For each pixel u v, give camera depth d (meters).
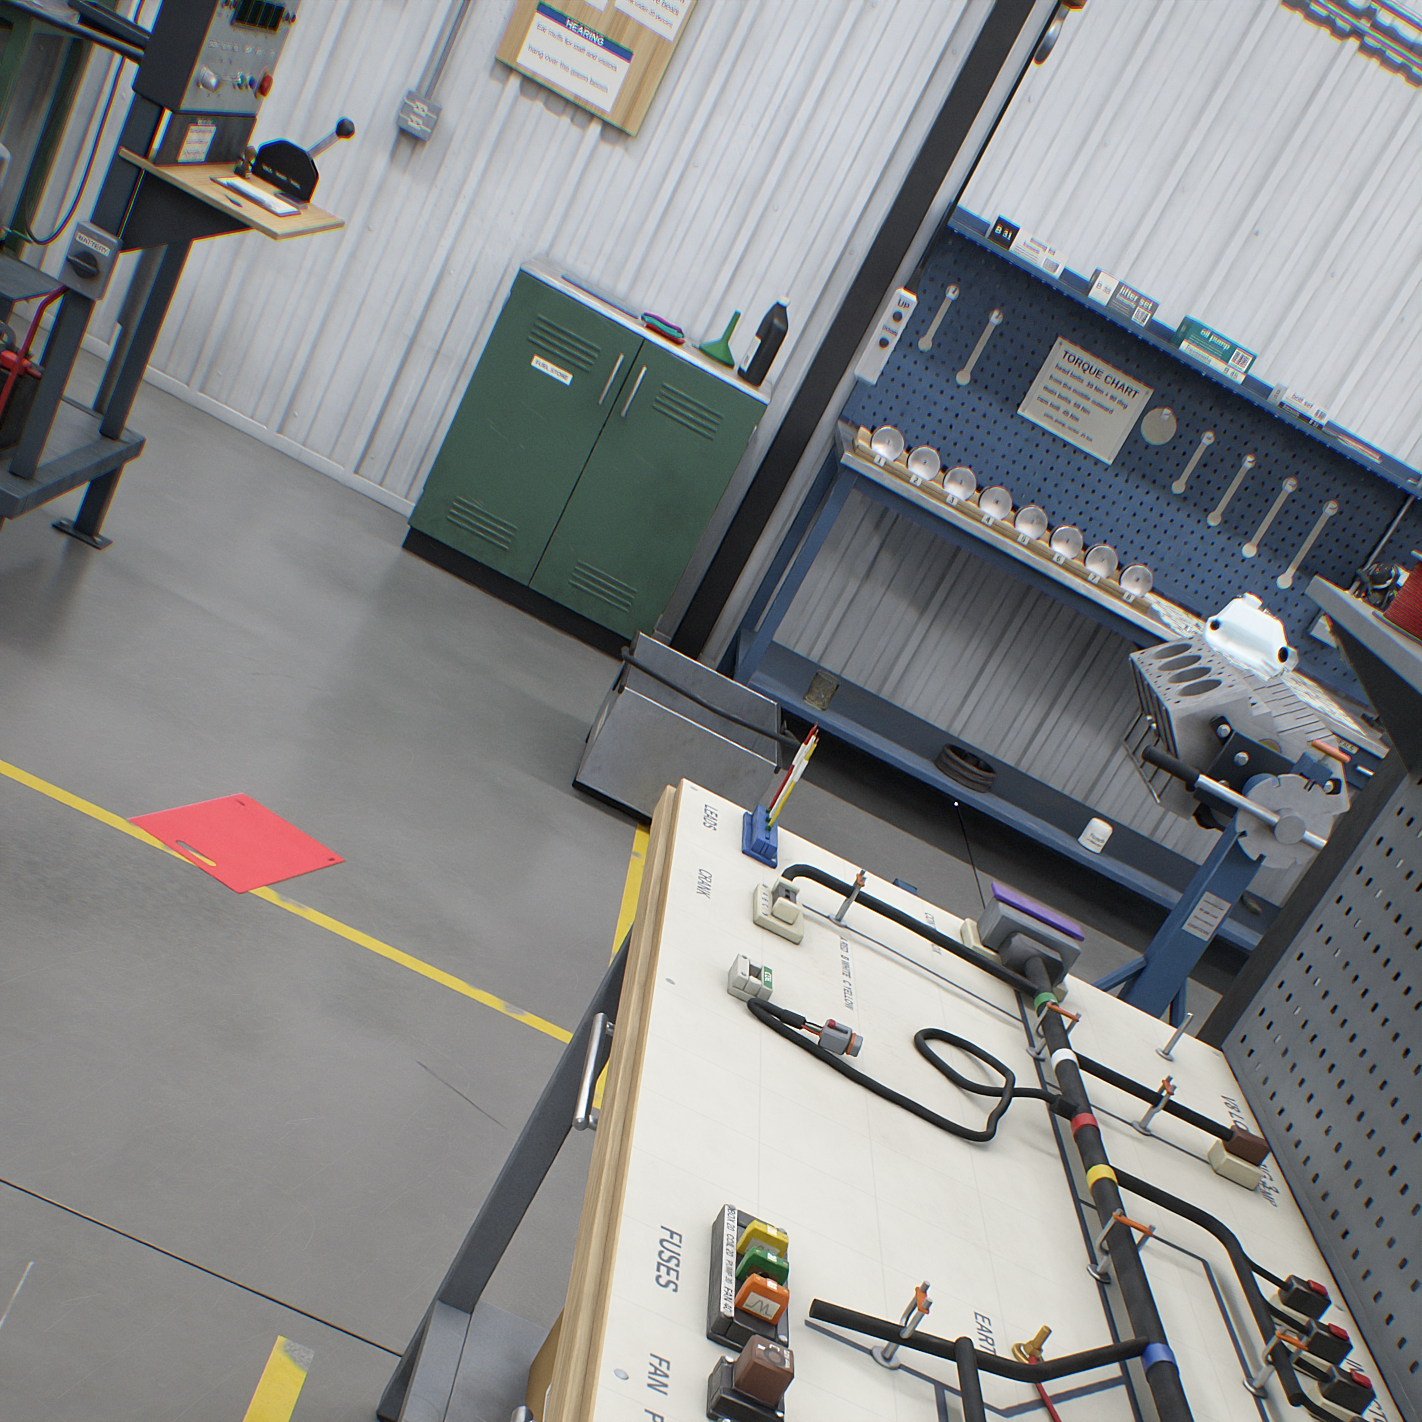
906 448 5.949
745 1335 1.242
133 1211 2.664
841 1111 1.651
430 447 6.446
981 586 6.590
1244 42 5.904
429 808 4.427
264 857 3.791
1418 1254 1.773
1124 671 6.698
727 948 1.844
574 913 4.320
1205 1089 2.197
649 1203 1.357
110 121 6.072
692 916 1.870
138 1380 2.388
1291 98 5.977
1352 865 2.257
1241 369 6.069
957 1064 1.881
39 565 4.524
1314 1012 2.180
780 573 6.510
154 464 5.635
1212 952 6.853
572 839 4.706
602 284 6.233
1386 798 2.337
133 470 5.490
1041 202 6.111
